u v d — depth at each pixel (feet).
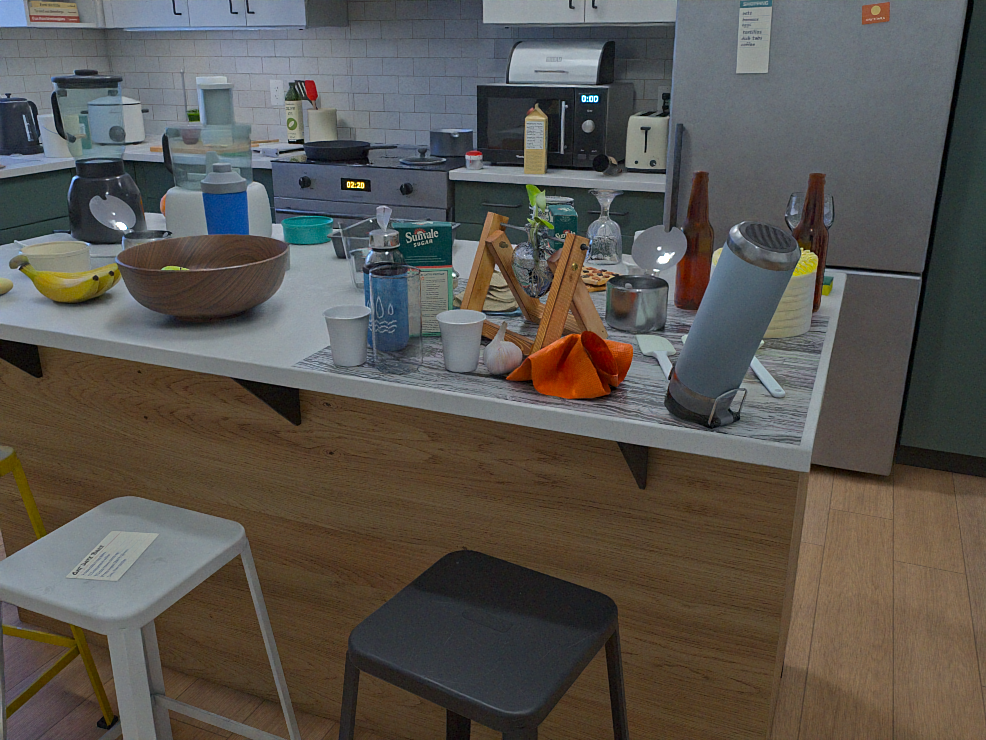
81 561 4.208
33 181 11.338
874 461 9.407
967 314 9.013
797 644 7.001
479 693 3.355
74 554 4.270
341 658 5.981
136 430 6.067
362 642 3.641
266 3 11.974
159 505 4.721
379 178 10.950
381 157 11.744
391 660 3.535
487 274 4.712
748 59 8.650
